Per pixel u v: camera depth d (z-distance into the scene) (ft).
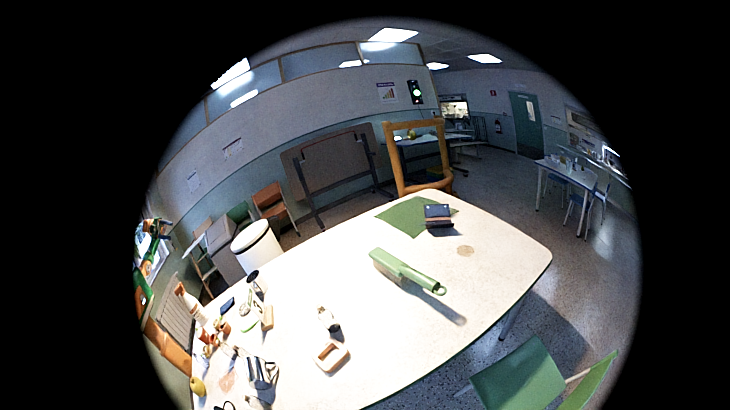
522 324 3.416
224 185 5.808
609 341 1.920
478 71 9.152
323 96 5.806
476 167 10.482
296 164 6.529
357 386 1.374
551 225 5.416
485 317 1.590
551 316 3.265
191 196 4.824
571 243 4.565
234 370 1.529
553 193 7.170
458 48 4.947
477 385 1.860
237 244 3.533
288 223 8.572
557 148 8.751
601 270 3.376
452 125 17.848
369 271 2.299
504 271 1.896
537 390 1.505
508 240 2.218
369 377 1.421
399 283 2.084
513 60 4.207
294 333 1.847
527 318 3.469
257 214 7.501
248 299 1.744
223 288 6.609
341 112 6.730
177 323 3.508
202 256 5.371
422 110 8.190
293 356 1.646
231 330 1.990
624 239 3.572
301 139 6.702
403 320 1.760
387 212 3.204
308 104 5.762
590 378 0.783
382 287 2.090
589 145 7.882
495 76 8.290
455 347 1.467
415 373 1.383
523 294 1.646
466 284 1.896
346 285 2.210
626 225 4.036
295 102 5.390
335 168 7.447
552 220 5.609
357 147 7.351
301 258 2.786
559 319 3.124
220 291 6.510
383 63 5.491
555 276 3.950
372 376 1.424
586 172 4.450
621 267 2.936
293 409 1.231
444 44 4.638
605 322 2.328
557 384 1.404
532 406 1.374
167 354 1.176
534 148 11.042
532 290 3.911
